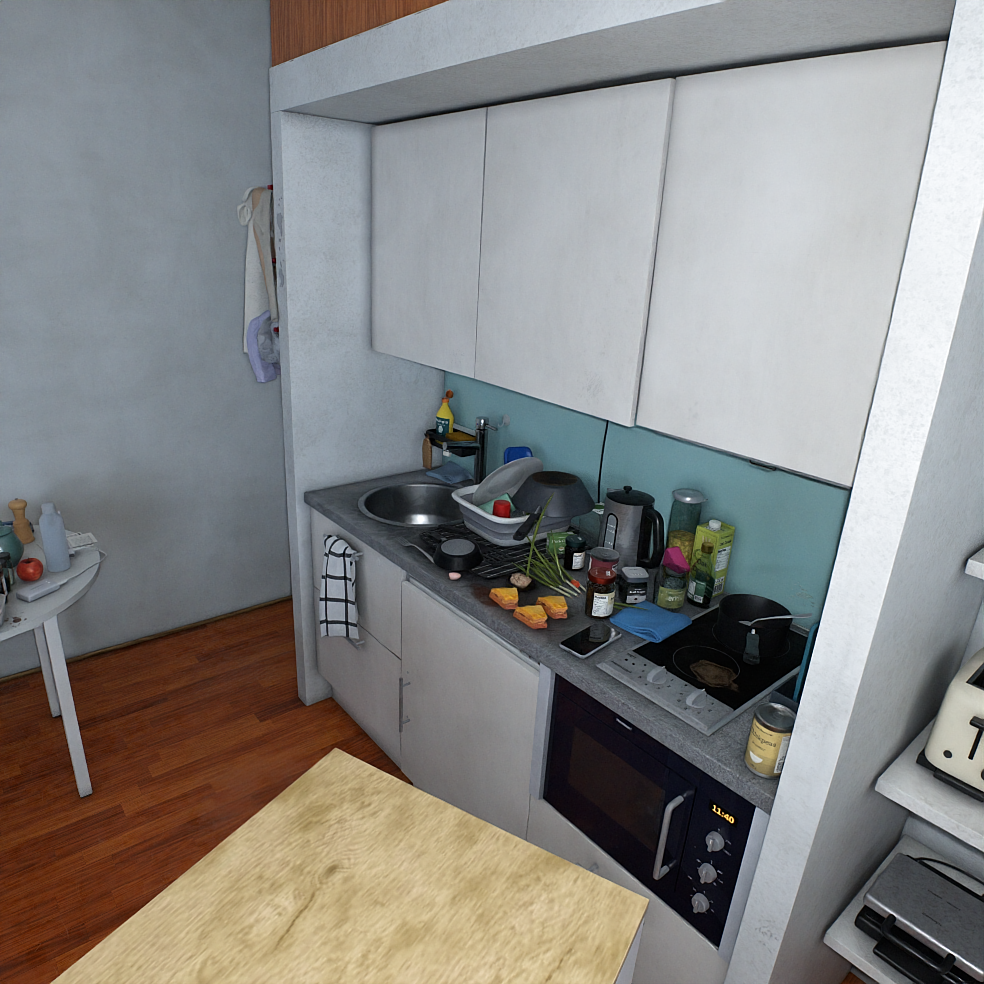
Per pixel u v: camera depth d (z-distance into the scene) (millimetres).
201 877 964
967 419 952
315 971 846
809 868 1126
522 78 1491
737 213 1316
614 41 1179
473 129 1841
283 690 2822
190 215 2715
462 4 1353
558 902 959
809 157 1193
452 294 2039
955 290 804
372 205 2281
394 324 2306
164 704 2691
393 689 2230
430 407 2695
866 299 1166
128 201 2561
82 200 2465
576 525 2273
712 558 1800
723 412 1421
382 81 1605
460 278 1997
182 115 2588
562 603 1716
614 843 1537
